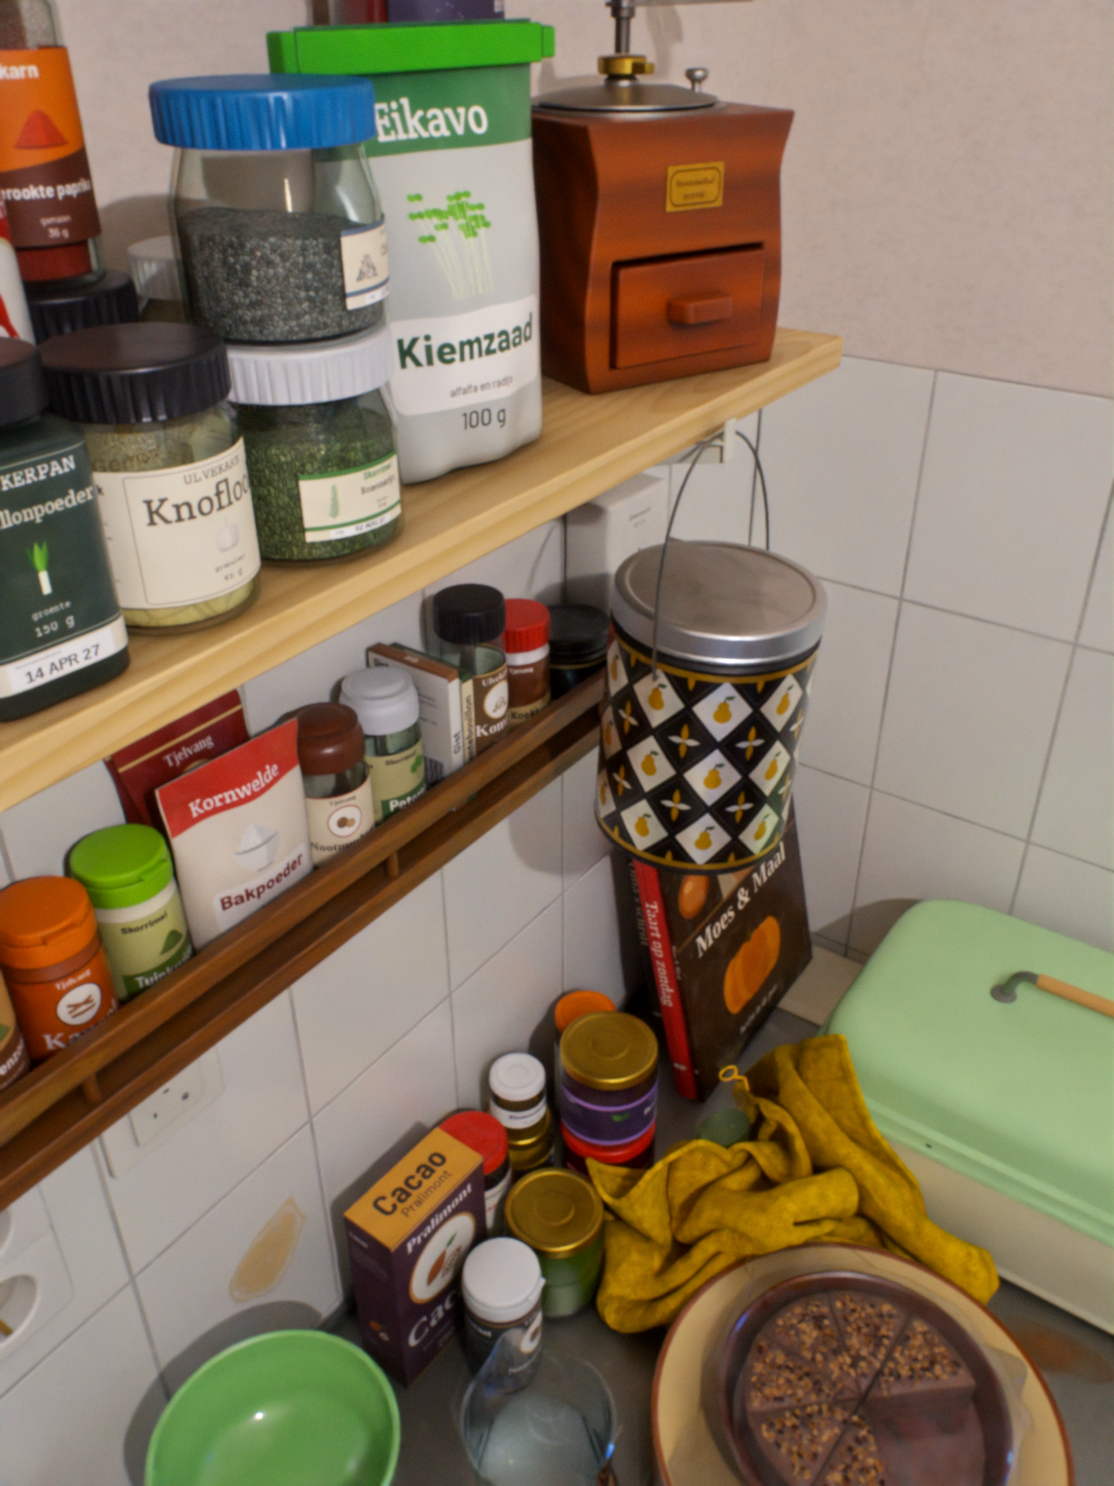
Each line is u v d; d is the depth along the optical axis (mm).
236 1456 754
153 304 559
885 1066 959
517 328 509
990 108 883
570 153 577
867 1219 997
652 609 633
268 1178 835
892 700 1140
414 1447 879
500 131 489
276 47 421
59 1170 673
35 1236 617
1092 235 881
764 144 609
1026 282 920
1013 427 970
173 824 594
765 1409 813
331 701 739
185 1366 823
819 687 1180
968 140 901
